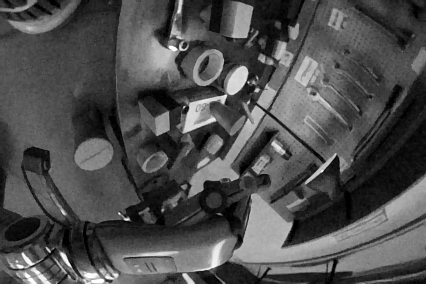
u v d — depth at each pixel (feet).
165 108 0.894
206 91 1.357
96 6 1.183
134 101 0.964
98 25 1.592
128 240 0.225
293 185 2.532
